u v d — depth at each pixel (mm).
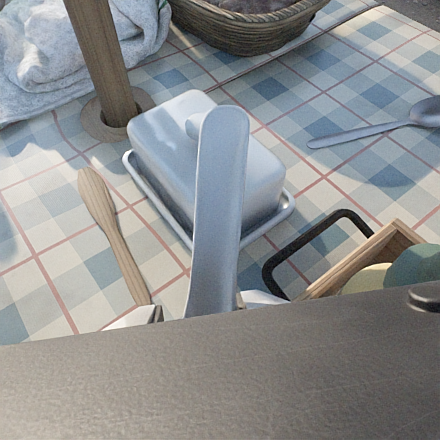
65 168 373
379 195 346
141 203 347
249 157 294
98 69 350
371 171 363
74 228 332
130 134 318
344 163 369
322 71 454
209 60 471
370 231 276
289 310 56
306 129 398
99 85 367
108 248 320
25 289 300
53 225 334
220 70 459
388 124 397
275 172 286
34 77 406
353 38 489
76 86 436
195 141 300
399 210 336
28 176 368
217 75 454
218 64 466
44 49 407
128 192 354
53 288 300
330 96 427
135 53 447
